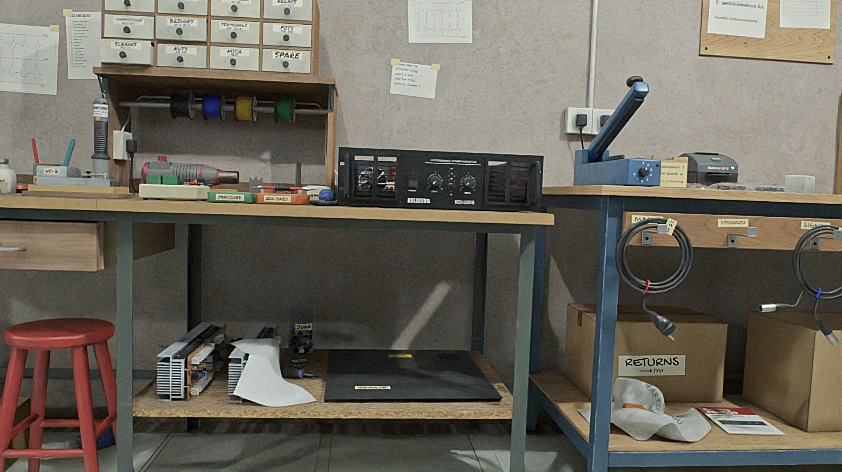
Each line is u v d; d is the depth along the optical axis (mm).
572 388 2123
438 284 2313
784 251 2424
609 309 1596
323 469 1926
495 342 2347
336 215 1503
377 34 2231
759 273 2422
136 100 2065
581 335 2109
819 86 2391
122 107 2084
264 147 2223
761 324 1981
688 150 2362
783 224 1602
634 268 2375
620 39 2309
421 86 2255
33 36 2127
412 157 1592
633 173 1674
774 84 2374
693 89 2347
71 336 1573
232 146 2213
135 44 1874
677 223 1577
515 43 2276
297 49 1948
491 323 2341
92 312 2210
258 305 2260
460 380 1859
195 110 2194
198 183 1746
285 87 2059
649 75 2328
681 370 1999
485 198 1609
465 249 2313
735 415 1883
